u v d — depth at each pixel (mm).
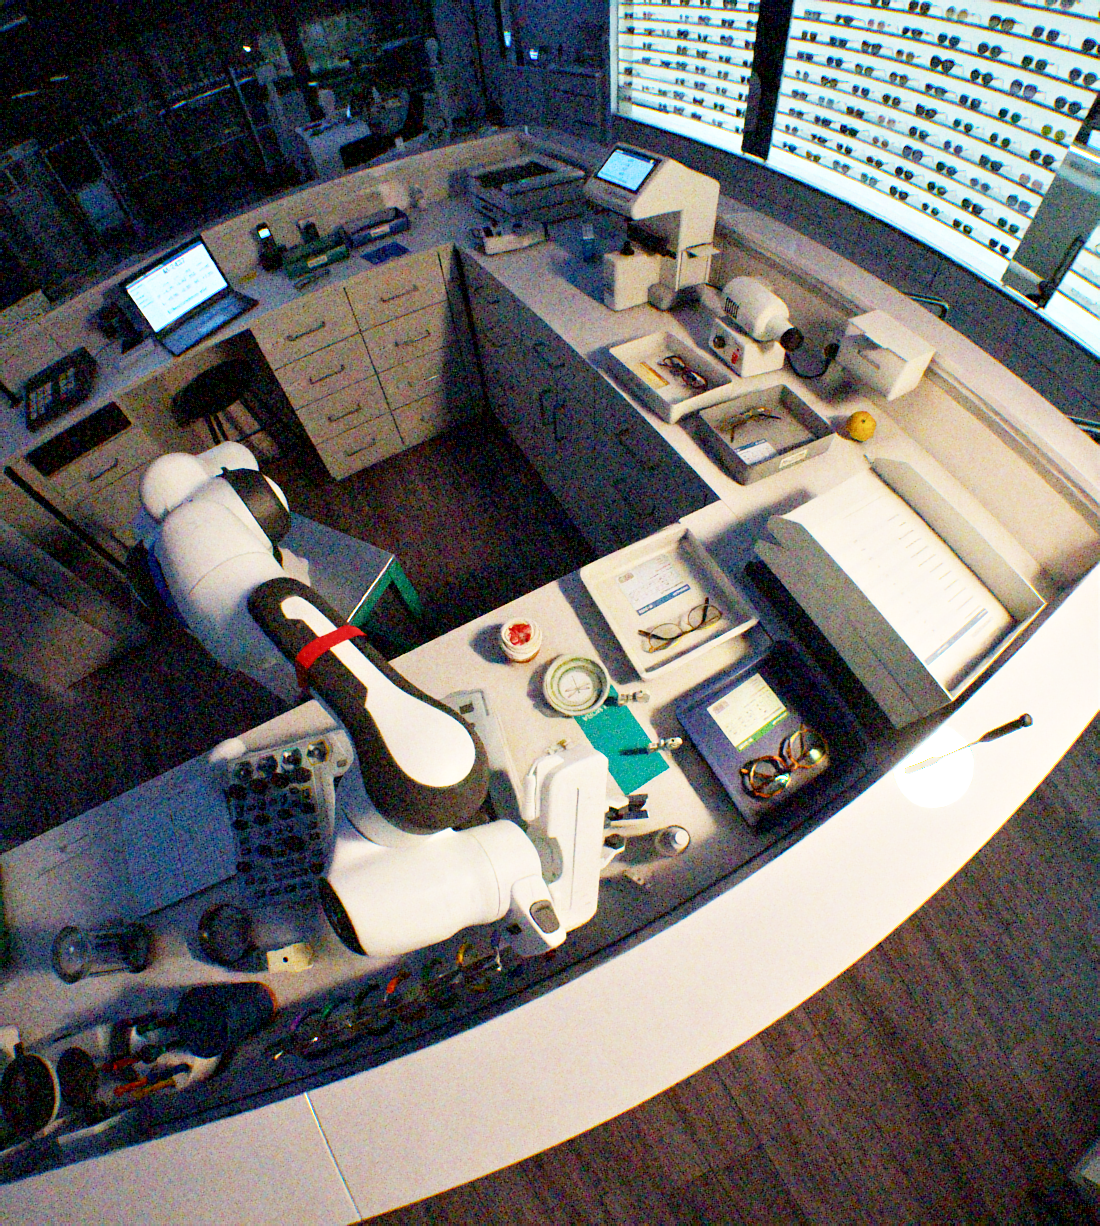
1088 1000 1003
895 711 614
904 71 1890
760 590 817
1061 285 1809
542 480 2153
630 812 581
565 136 1605
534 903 404
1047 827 1292
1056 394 2002
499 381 1940
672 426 1017
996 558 609
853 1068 1046
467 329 1897
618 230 1530
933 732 478
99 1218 267
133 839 653
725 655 769
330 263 1572
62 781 1594
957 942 1174
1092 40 1109
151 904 604
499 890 396
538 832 486
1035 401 733
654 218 1090
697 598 816
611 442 1280
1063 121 1432
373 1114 337
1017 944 1134
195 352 1408
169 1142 311
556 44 4291
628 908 604
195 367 1859
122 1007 533
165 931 594
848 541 698
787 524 673
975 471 865
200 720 1710
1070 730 454
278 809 574
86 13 3315
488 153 1747
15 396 1429
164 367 1384
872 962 1190
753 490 923
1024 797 428
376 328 1709
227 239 1543
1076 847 1241
